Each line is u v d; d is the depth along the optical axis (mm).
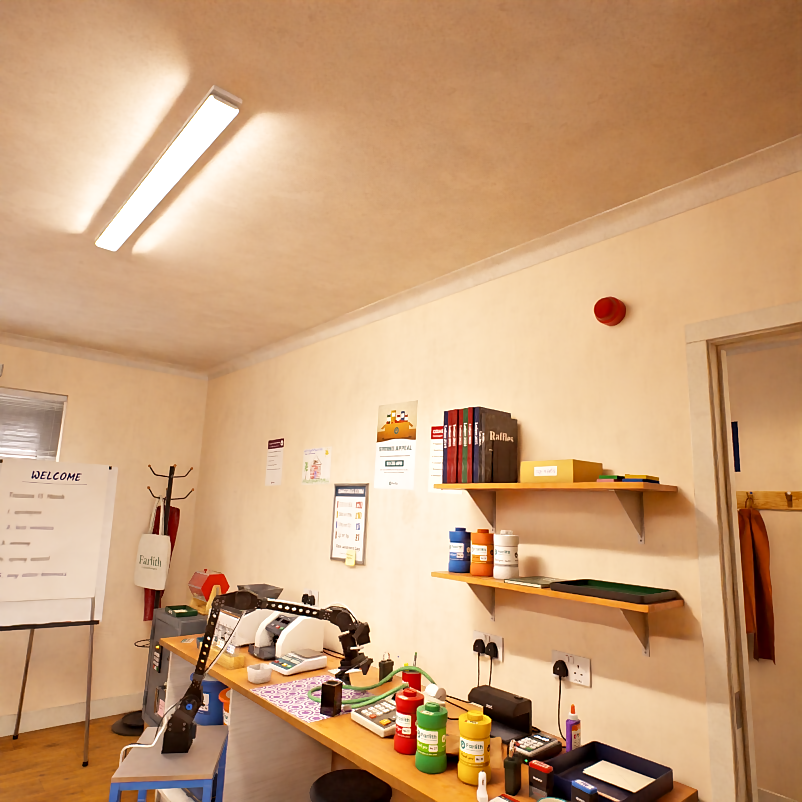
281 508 3478
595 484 1681
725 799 1487
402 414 2742
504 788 1500
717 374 1713
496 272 2401
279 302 2993
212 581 3384
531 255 2262
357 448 2978
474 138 1613
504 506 2195
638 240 1936
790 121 1496
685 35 1242
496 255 2335
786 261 1584
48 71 1418
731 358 3404
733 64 1316
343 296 2872
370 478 2856
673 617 1667
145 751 2000
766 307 1605
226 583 3439
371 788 2123
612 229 2007
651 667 1693
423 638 2414
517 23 1228
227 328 3479
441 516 2442
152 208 2008
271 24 1254
